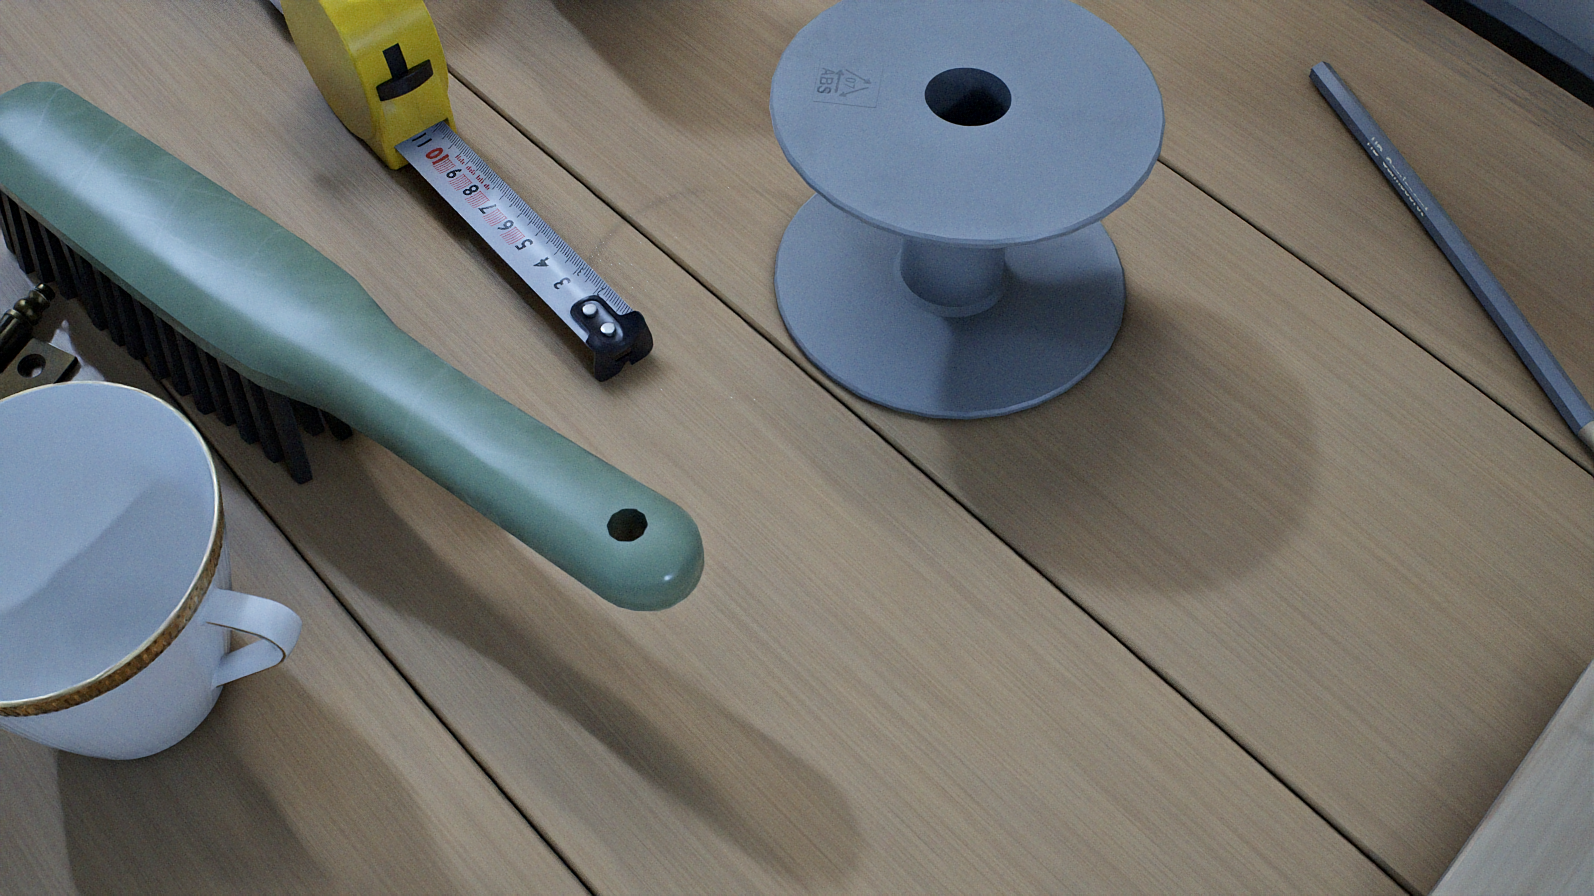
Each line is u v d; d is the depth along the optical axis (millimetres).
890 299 450
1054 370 435
